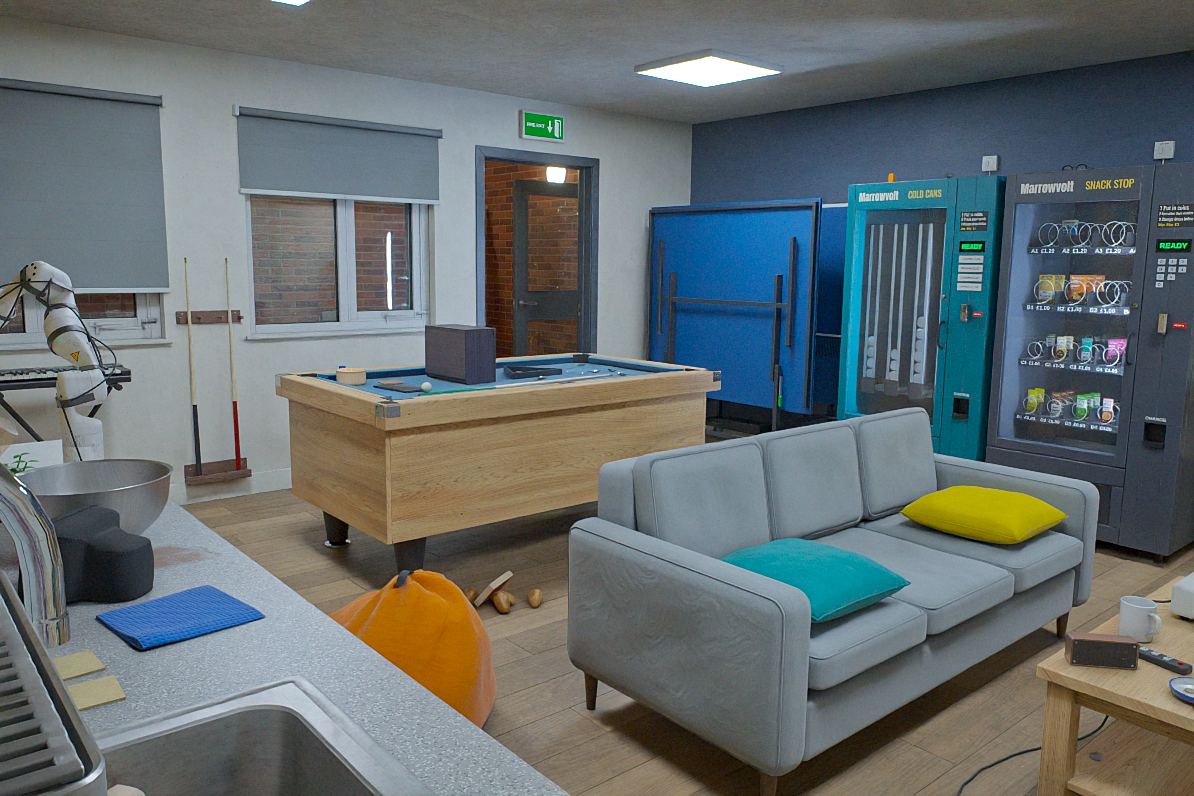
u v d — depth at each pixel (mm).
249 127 4939
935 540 3092
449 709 911
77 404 2243
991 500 3080
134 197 4609
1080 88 4936
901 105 5761
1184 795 2097
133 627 1087
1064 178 4273
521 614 3473
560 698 2810
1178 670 2100
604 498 2697
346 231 5460
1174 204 3932
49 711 275
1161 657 2151
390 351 5667
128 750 838
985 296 4615
